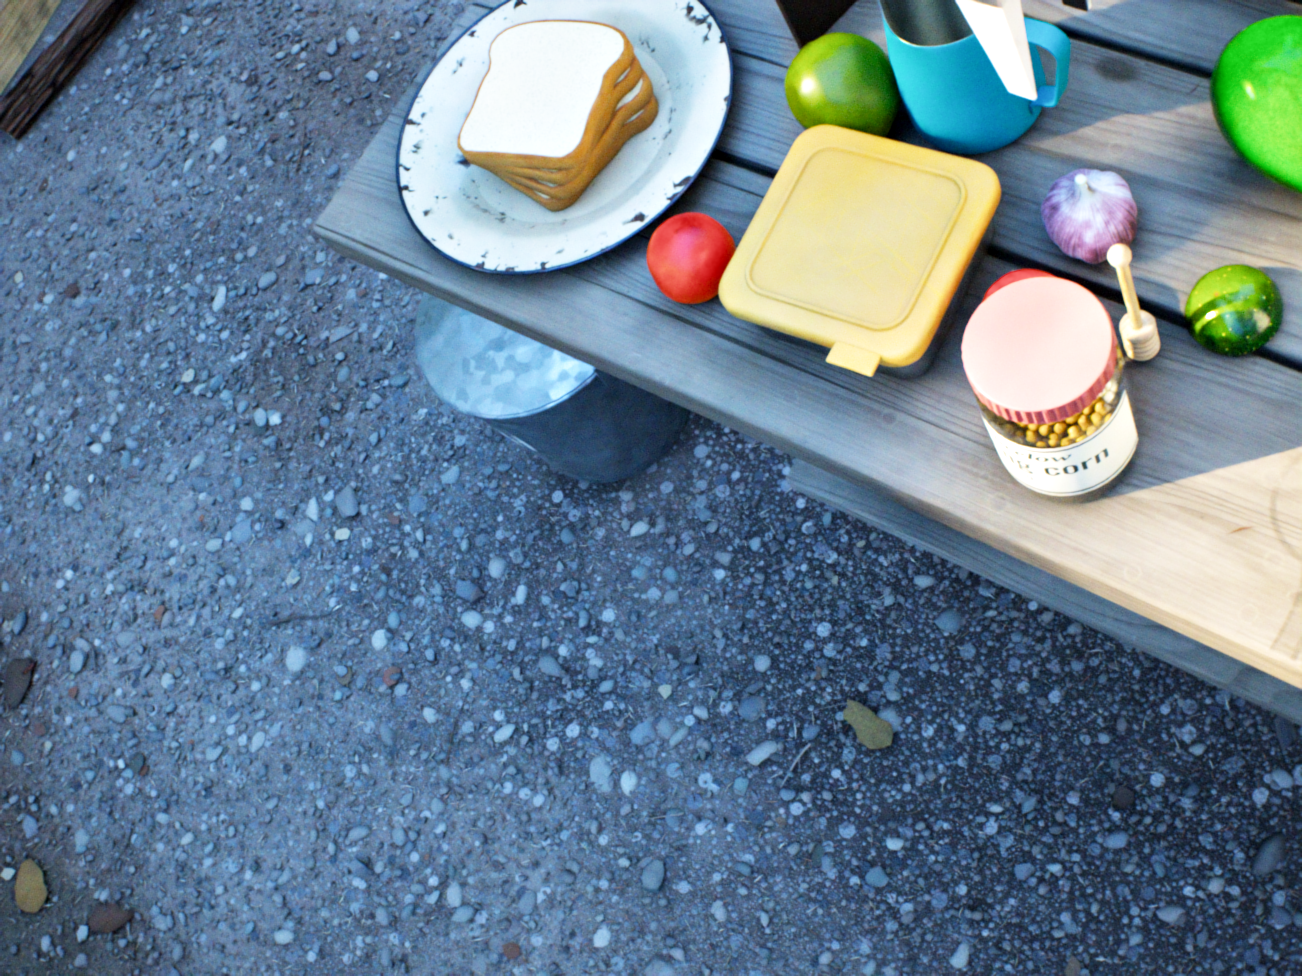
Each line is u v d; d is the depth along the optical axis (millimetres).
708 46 1122
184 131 2441
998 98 982
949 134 1012
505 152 1102
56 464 2275
